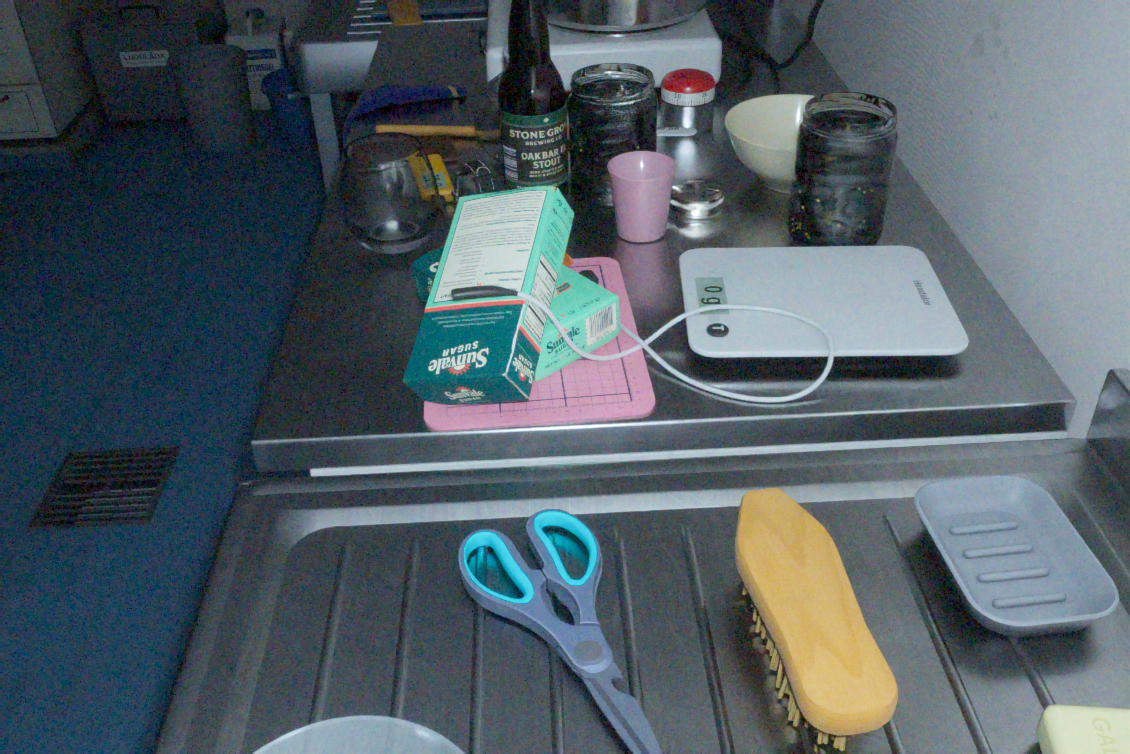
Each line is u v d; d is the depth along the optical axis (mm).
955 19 981
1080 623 596
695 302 880
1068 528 651
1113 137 723
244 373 2428
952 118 1000
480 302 781
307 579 671
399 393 819
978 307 892
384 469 796
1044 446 740
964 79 968
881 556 670
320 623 640
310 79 1693
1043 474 719
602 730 572
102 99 3591
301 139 3513
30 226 3082
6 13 3127
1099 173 743
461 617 641
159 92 3584
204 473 2142
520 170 1041
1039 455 735
